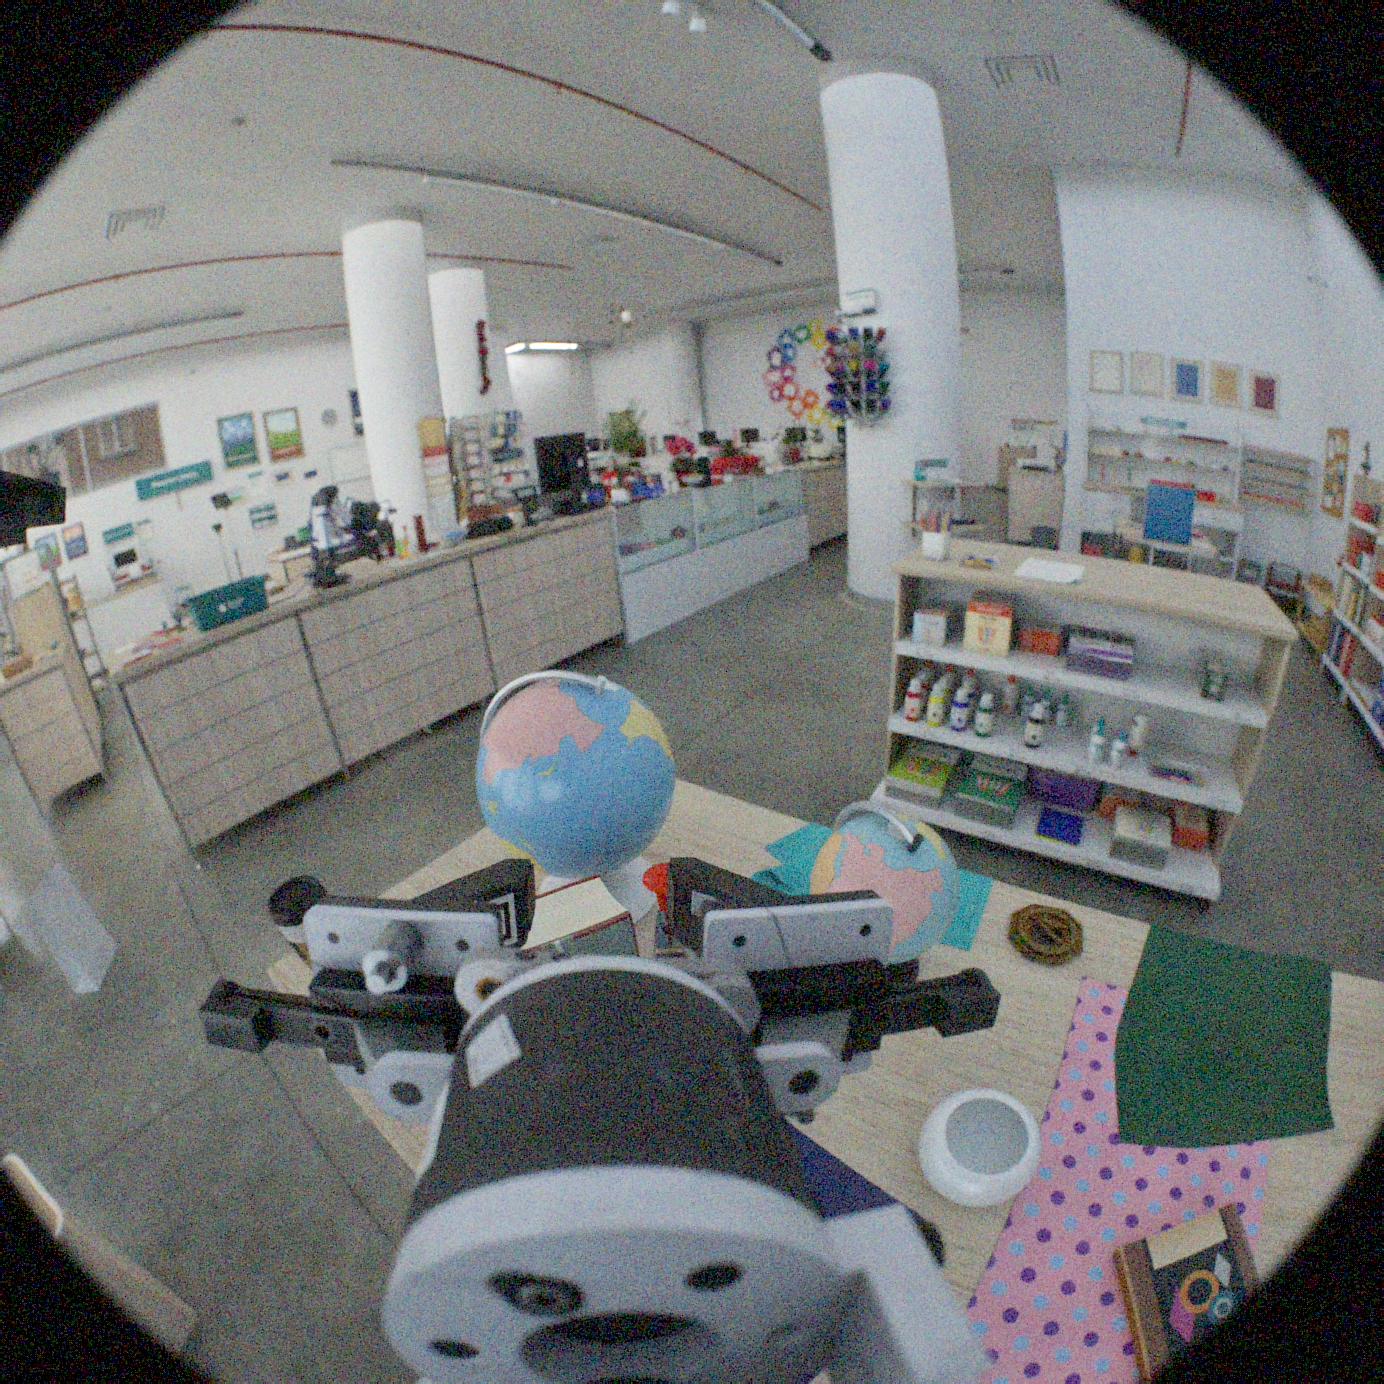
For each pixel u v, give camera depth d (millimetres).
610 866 550
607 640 4407
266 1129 1167
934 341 3588
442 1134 64
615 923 334
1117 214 3809
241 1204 954
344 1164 1116
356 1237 946
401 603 2853
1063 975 478
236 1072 1316
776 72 3009
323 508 2484
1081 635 1796
